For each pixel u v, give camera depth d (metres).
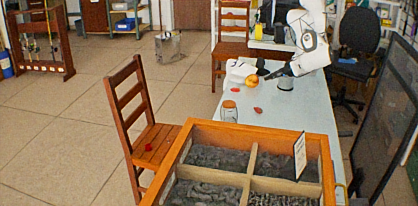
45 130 2.608
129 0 4.998
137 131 2.592
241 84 1.665
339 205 0.898
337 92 3.161
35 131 2.592
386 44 3.287
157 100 3.063
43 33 5.319
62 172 2.118
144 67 3.823
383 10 2.925
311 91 1.585
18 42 3.670
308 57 1.232
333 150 1.143
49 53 4.544
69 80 3.564
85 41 4.968
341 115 2.748
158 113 2.845
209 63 3.886
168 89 3.270
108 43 4.779
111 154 2.318
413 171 1.866
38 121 2.745
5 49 3.700
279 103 1.478
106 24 4.842
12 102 3.108
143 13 5.238
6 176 2.036
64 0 5.421
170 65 3.855
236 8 3.347
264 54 2.419
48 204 1.827
